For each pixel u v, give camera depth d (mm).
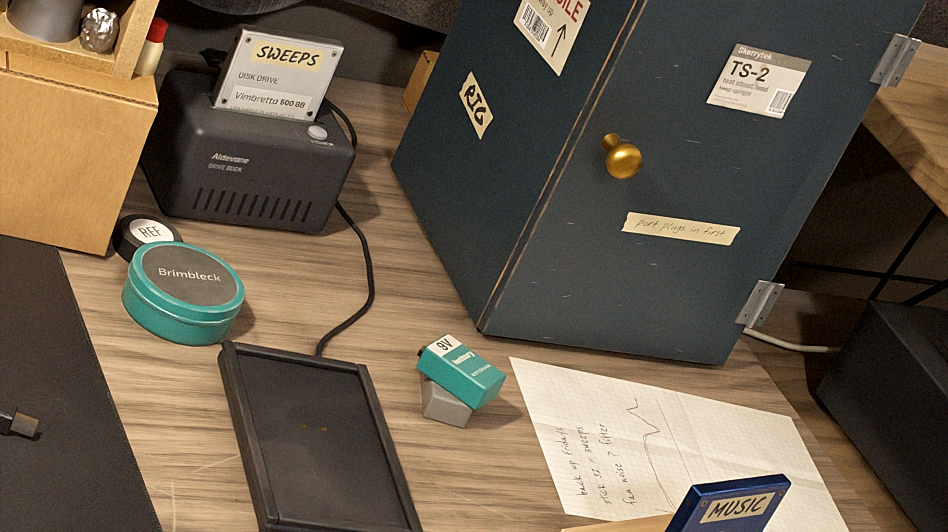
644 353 1297
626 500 1159
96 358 1061
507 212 1230
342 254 1263
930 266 1893
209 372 1099
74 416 1012
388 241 1301
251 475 1022
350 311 1211
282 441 1053
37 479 960
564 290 1239
